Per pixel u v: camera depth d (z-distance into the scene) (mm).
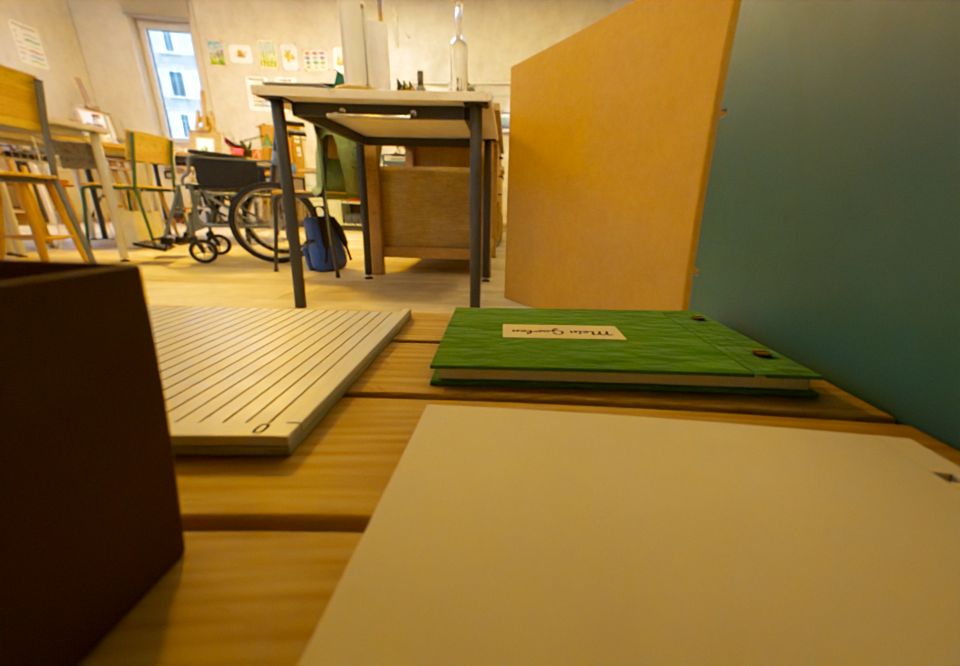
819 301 301
